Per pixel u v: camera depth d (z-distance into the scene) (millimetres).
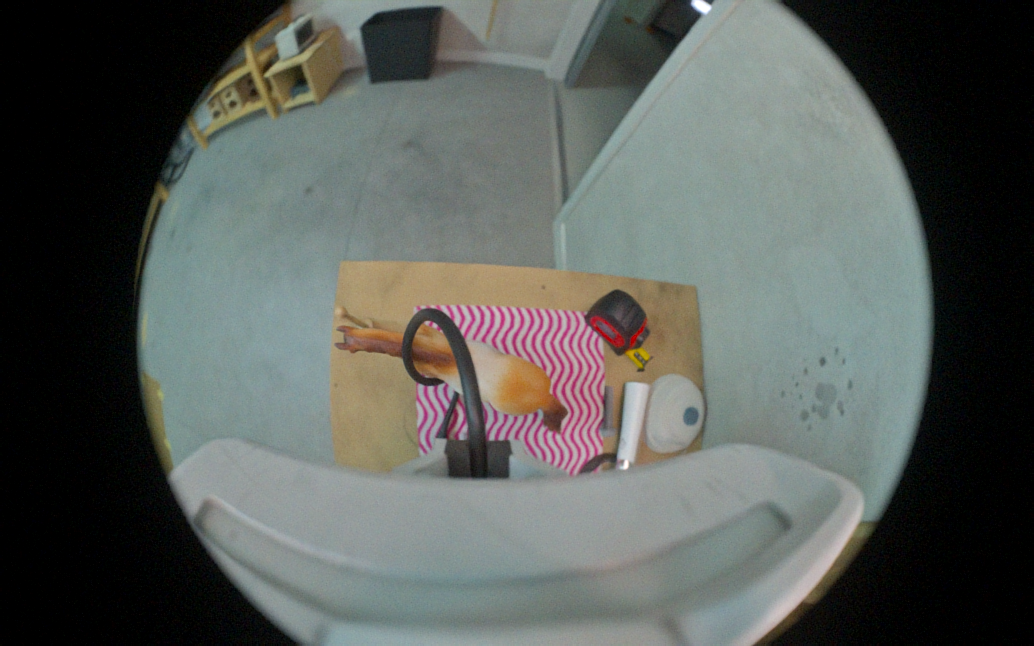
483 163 1257
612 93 1619
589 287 411
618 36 1968
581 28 1072
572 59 1356
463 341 128
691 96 406
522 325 377
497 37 1218
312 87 929
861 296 164
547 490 69
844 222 177
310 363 926
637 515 56
